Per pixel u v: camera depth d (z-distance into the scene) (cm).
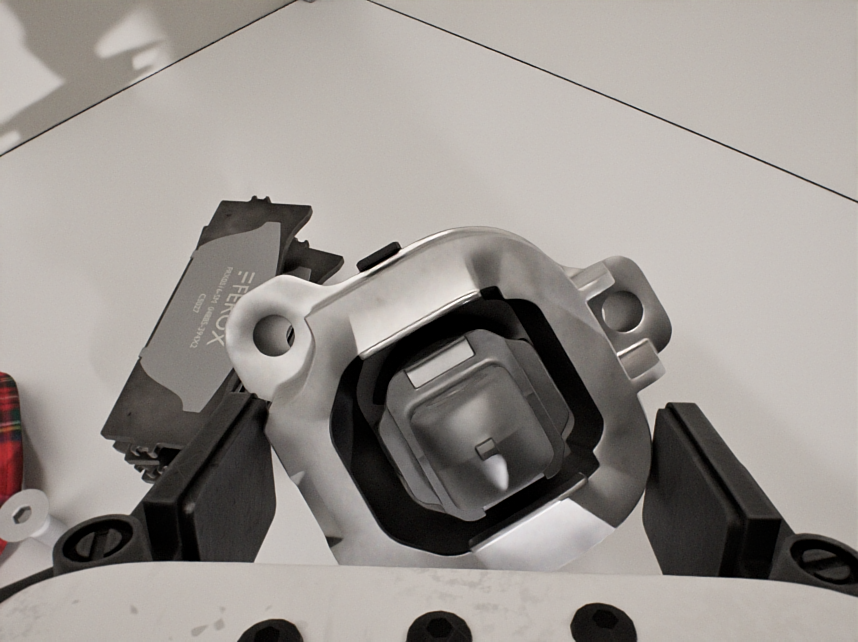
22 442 29.7
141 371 27.1
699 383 32.5
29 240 42.1
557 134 46.1
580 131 46.2
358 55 54.5
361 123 48.2
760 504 9.2
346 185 43.7
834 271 36.7
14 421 29.9
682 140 44.9
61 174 46.4
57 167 47.0
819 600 5.9
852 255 37.4
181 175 45.5
